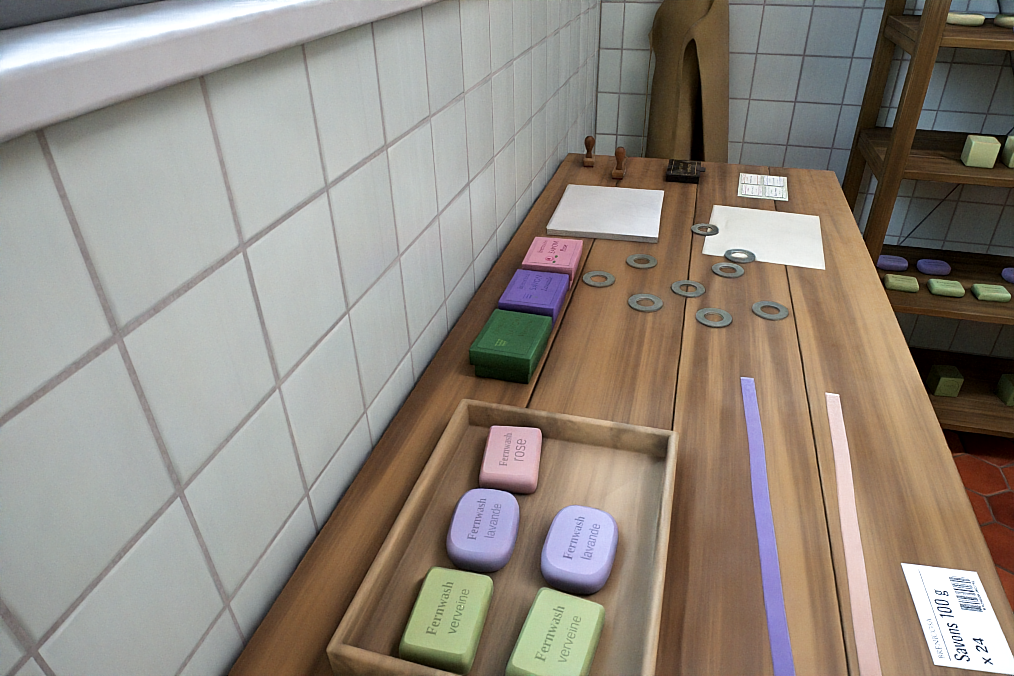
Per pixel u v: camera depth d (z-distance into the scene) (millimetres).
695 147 2052
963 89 1774
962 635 520
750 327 927
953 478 669
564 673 475
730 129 2005
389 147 714
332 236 620
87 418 376
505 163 1158
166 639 463
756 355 868
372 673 485
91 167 357
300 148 550
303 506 631
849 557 590
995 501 1780
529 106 1270
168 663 468
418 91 764
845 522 625
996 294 1707
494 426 711
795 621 539
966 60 1736
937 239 2004
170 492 451
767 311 963
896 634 525
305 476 629
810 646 519
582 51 1733
